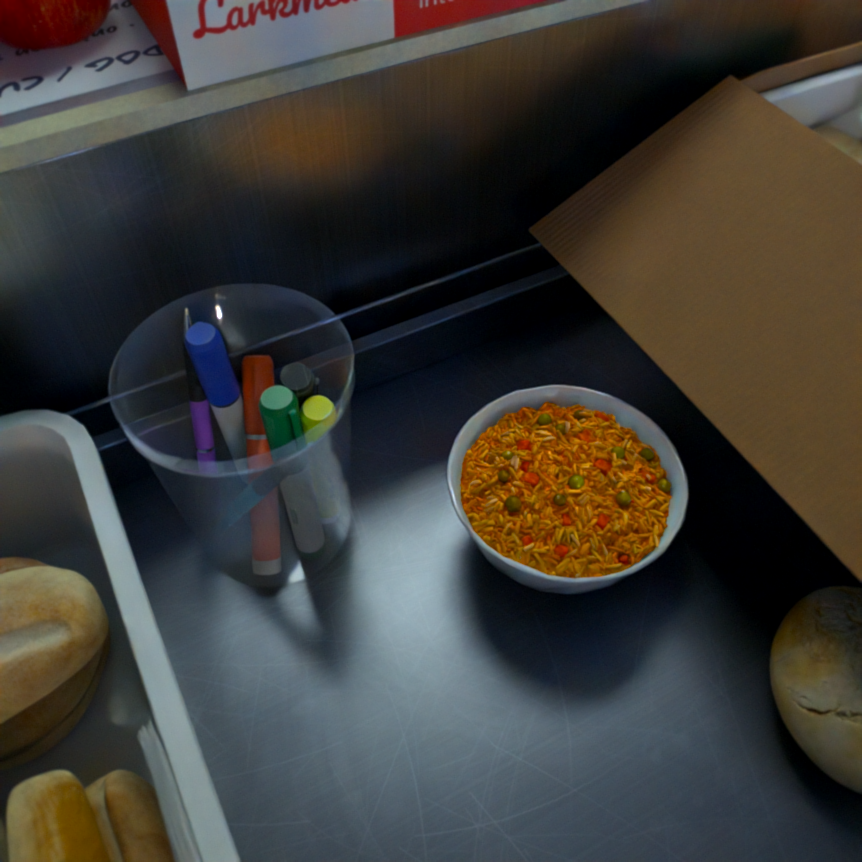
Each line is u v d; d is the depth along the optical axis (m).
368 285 0.542
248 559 0.477
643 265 0.469
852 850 0.377
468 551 0.480
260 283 0.497
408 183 0.497
